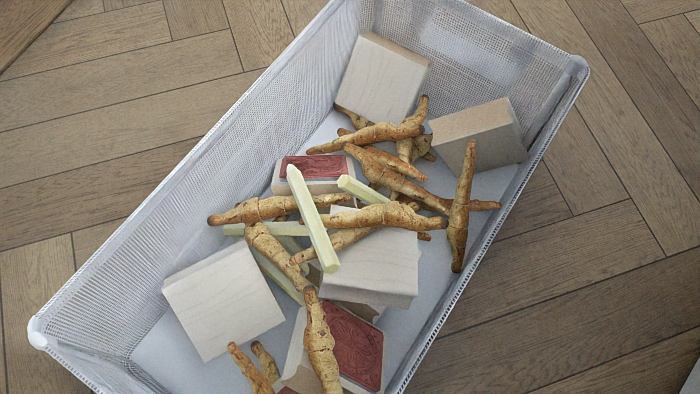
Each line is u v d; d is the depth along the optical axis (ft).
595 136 1.938
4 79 1.954
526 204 1.810
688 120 1.985
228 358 1.537
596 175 1.869
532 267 1.714
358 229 1.398
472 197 1.787
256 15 2.127
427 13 1.596
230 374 1.518
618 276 1.711
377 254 1.422
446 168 1.831
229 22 2.107
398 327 1.593
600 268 1.721
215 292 1.430
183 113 1.917
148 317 1.547
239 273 1.439
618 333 1.632
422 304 1.625
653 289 1.697
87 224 1.723
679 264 1.736
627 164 1.893
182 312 1.415
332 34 1.595
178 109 1.924
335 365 1.230
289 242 1.654
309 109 1.759
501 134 1.567
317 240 1.328
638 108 2.000
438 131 1.620
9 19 2.060
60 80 1.960
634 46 2.131
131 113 1.909
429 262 1.683
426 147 1.760
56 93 1.935
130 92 1.948
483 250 1.180
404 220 1.302
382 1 1.655
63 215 1.733
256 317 1.474
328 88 1.810
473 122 1.574
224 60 2.025
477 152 1.657
